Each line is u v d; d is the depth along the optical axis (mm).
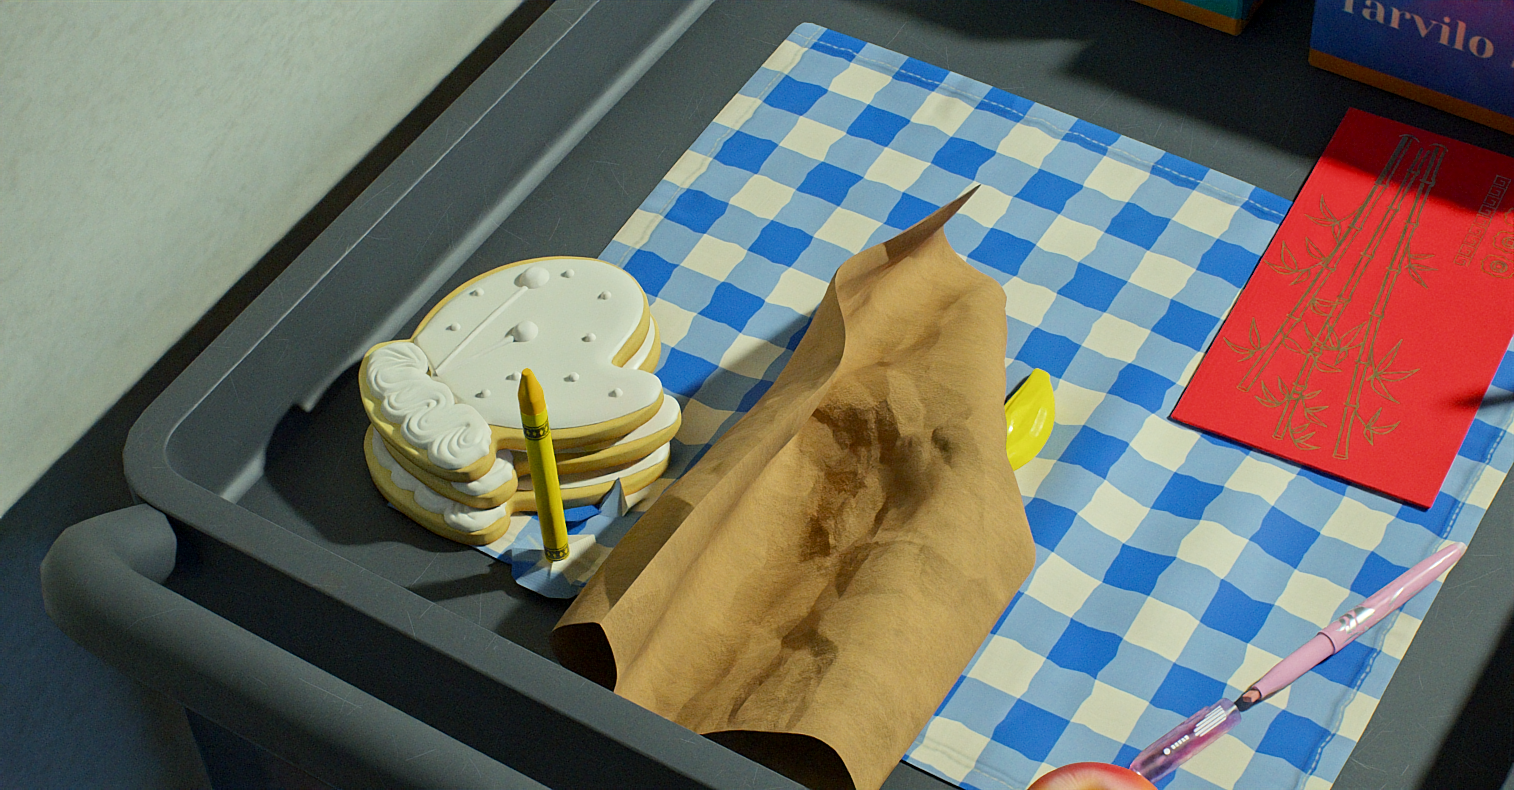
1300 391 903
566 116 1007
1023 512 848
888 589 817
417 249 951
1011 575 840
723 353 932
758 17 1052
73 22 832
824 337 880
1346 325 922
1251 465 884
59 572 794
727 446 844
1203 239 956
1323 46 1004
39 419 891
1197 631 841
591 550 871
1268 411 898
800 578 856
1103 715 822
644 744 771
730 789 759
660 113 1018
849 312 907
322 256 912
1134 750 813
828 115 1010
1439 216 955
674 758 767
